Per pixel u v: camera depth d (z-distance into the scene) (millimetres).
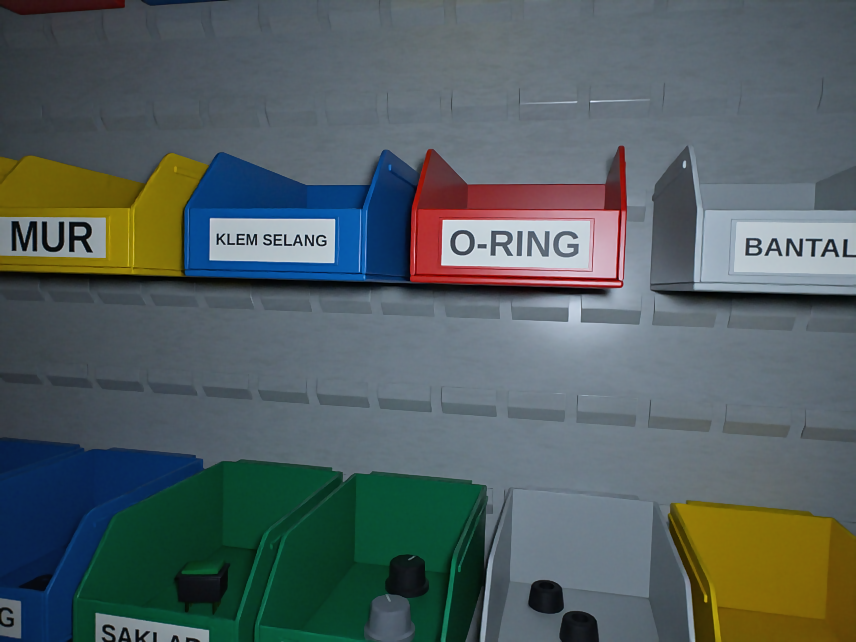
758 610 448
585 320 478
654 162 467
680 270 337
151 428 558
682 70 462
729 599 451
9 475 485
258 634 350
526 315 486
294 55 524
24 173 410
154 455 543
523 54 485
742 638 413
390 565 466
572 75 478
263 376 526
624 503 463
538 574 479
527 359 489
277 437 534
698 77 460
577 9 473
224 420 543
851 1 438
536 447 489
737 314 450
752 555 447
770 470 455
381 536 504
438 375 504
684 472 467
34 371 572
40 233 372
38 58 574
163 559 454
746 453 458
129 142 557
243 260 346
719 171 458
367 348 516
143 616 364
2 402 590
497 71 490
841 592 415
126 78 556
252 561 506
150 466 544
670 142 465
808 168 446
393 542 502
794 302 442
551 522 475
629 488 476
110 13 549
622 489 477
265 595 359
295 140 525
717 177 459
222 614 425
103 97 561
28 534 489
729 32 455
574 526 472
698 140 461
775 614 446
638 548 463
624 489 476
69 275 572
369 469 517
